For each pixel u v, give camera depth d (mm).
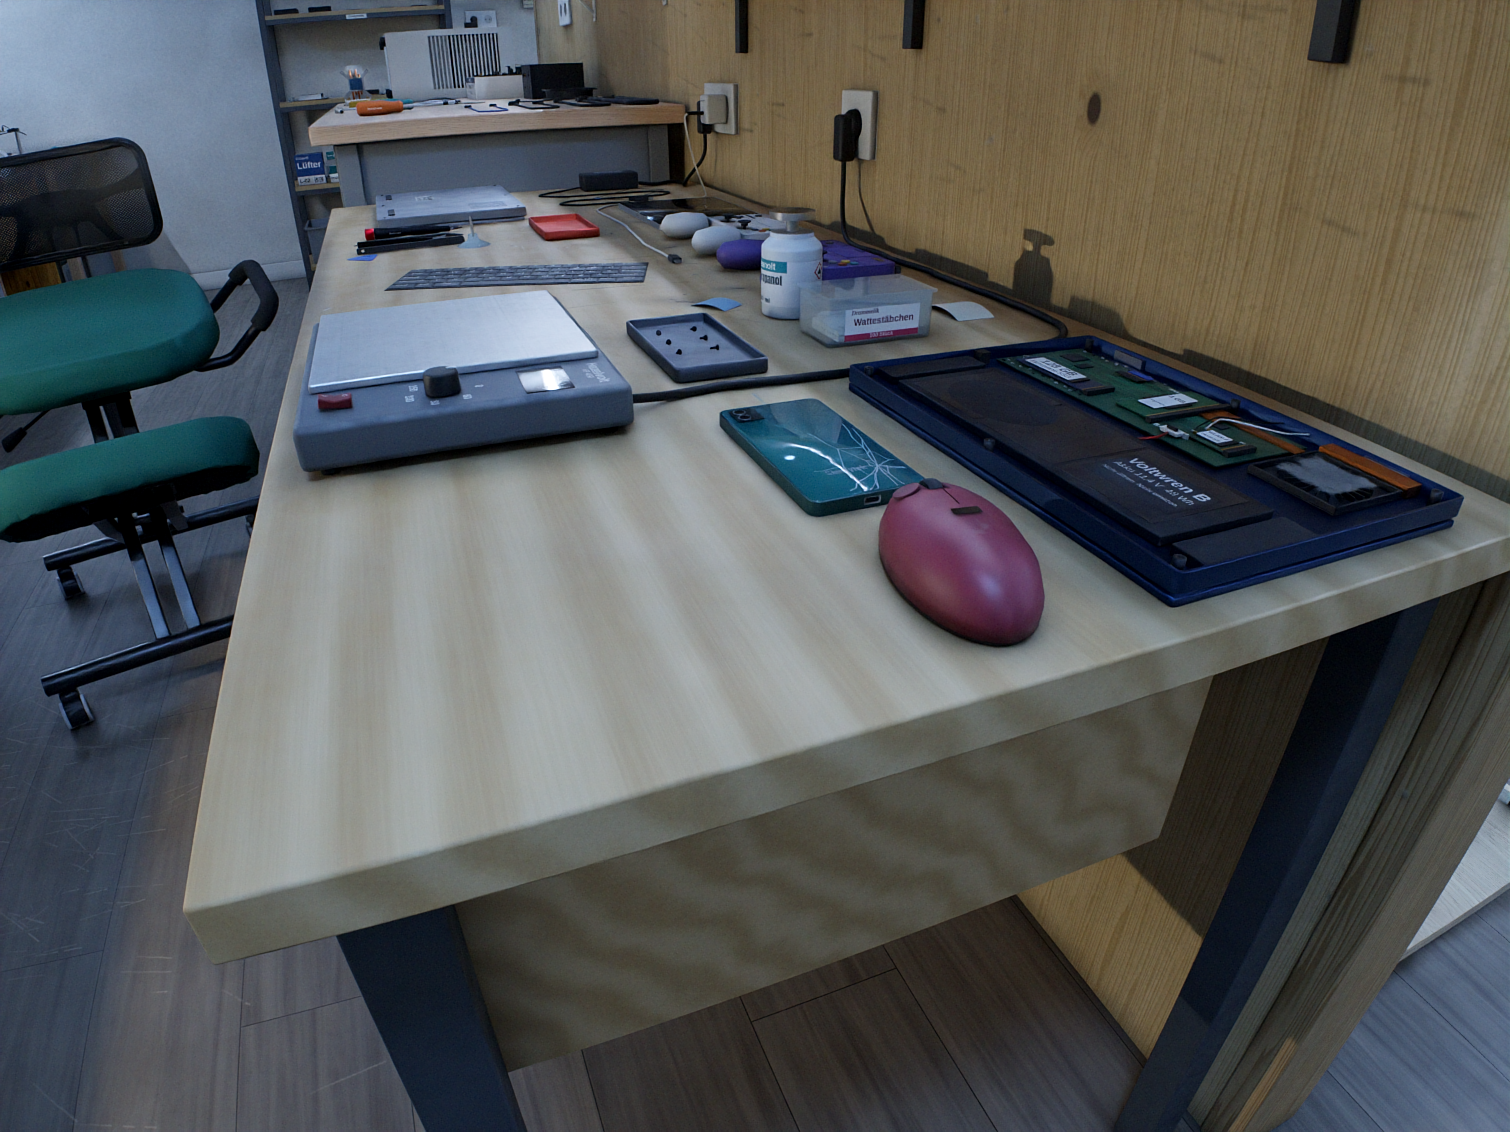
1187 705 539
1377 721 551
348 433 497
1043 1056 951
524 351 587
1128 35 701
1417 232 520
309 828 276
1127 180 742
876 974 1048
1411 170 513
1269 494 468
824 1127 888
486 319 661
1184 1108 807
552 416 538
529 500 482
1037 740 495
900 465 500
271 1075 919
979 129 914
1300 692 679
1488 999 968
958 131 948
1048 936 1090
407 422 507
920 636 368
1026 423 539
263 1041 954
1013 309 842
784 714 325
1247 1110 795
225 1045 946
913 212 1065
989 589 355
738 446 547
